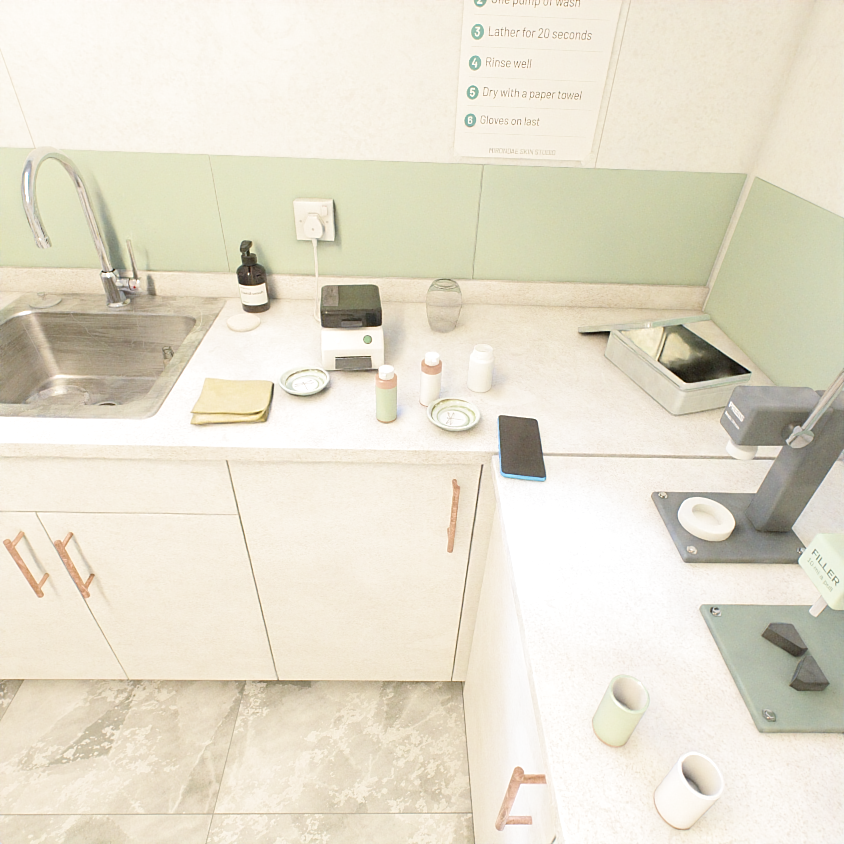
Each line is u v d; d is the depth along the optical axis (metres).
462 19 1.047
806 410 0.637
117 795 1.276
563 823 0.499
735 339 1.260
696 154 1.197
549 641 0.643
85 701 1.444
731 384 1.014
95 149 1.174
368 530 1.065
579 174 1.215
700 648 0.643
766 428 0.651
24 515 1.026
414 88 1.114
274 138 1.166
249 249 1.238
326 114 1.140
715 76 1.109
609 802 0.513
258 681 1.503
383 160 1.195
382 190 1.229
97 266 1.326
